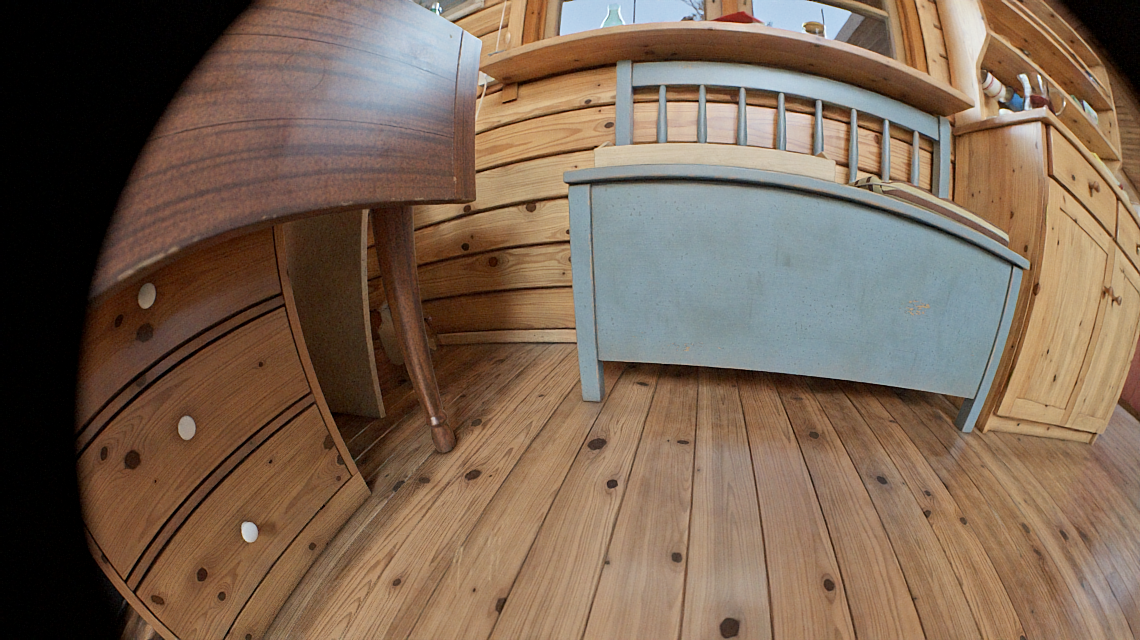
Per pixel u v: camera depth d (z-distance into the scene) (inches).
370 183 7.47
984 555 11.64
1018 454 19.26
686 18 14.10
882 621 10.20
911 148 20.84
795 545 14.34
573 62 19.92
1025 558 10.42
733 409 25.65
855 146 21.62
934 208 14.19
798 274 19.35
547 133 26.25
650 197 18.01
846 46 12.69
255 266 5.99
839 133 22.41
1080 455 17.72
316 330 21.29
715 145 15.39
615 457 20.31
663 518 16.10
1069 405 17.34
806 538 14.66
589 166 28.36
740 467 19.54
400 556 12.52
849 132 22.04
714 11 16.67
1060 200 8.39
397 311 14.31
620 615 11.52
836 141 23.04
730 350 22.96
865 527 14.89
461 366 34.06
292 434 9.91
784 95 20.60
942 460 19.42
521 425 23.31
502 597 11.71
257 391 7.55
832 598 11.63
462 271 36.08
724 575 13.16
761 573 13.14
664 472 19.16
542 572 13.04
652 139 26.20
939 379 21.05
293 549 9.27
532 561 13.49
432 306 39.15
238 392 6.39
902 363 21.11
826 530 14.99
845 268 18.47
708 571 13.37
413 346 15.80
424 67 6.52
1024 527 12.35
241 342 6.23
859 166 24.03
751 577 12.99
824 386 29.94
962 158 17.97
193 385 3.72
